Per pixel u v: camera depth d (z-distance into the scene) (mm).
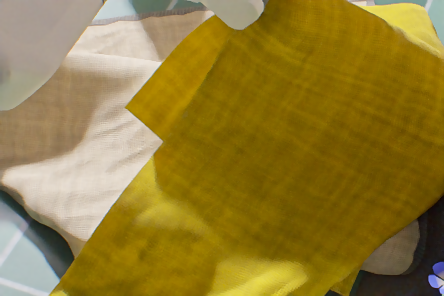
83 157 448
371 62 422
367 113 434
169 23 511
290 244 415
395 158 434
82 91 458
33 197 429
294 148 435
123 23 507
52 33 321
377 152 435
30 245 430
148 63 463
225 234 419
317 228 417
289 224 420
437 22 537
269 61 413
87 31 501
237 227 420
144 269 415
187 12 517
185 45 426
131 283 415
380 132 436
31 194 430
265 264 413
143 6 518
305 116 434
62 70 458
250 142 434
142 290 415
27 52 314
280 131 435
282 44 406
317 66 414
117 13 513
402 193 426
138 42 501
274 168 432
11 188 434
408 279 447
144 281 415
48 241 432
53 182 435
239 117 434
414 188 428
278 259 413
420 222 438
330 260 409
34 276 422
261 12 392
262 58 414
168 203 420
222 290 413
